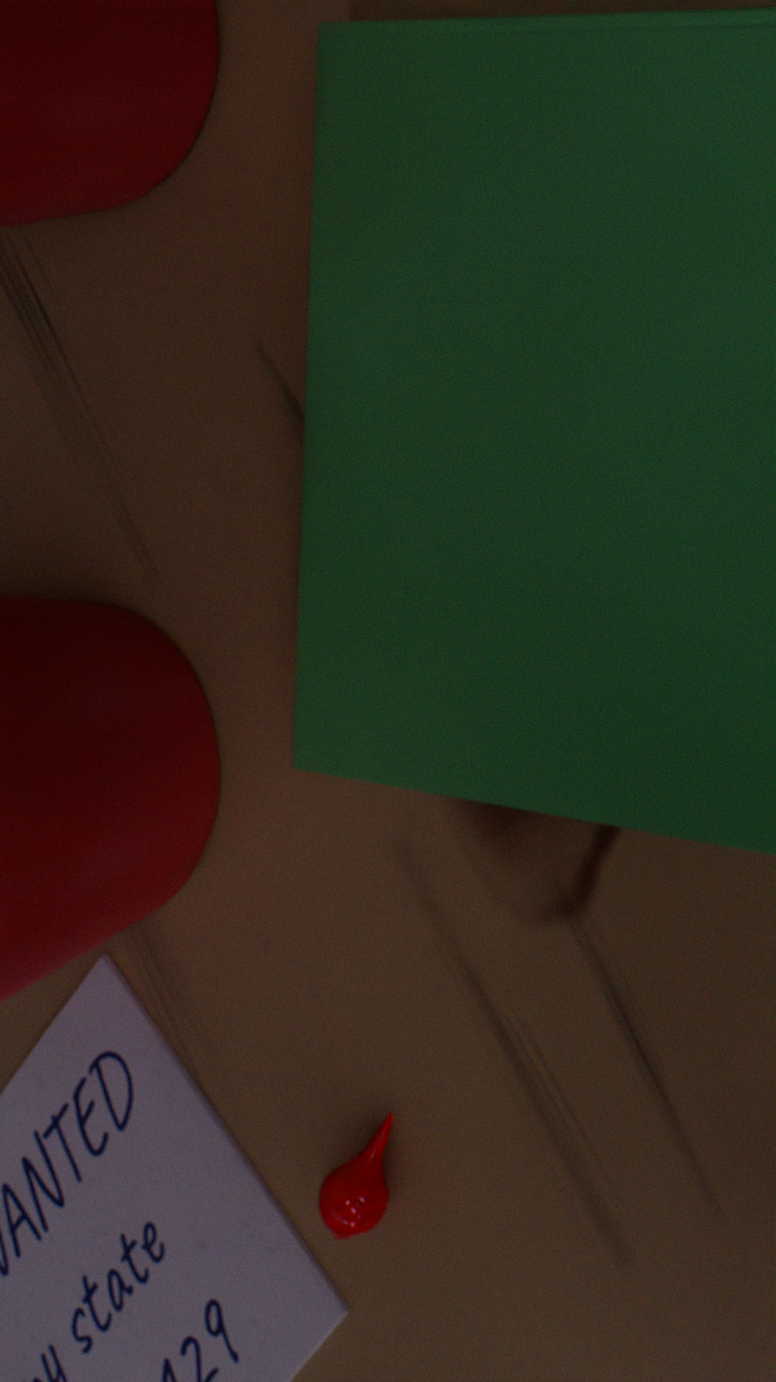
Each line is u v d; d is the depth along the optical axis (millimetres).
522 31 508
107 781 517
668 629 485
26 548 596
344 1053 539
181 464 569
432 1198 525
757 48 478
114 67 525
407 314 522
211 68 561
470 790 510
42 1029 589
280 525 553
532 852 513
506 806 505
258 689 555
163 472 572
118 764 522
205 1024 561
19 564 597
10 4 491
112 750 521
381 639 524
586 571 496
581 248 499
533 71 506
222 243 564
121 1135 571
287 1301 543
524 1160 512
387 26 527
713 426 481
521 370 506
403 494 521
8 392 601
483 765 508
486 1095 518
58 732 507
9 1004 595
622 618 491
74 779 507
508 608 506
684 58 486
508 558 506
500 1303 515
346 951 539
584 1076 505
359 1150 536
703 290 483
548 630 500
